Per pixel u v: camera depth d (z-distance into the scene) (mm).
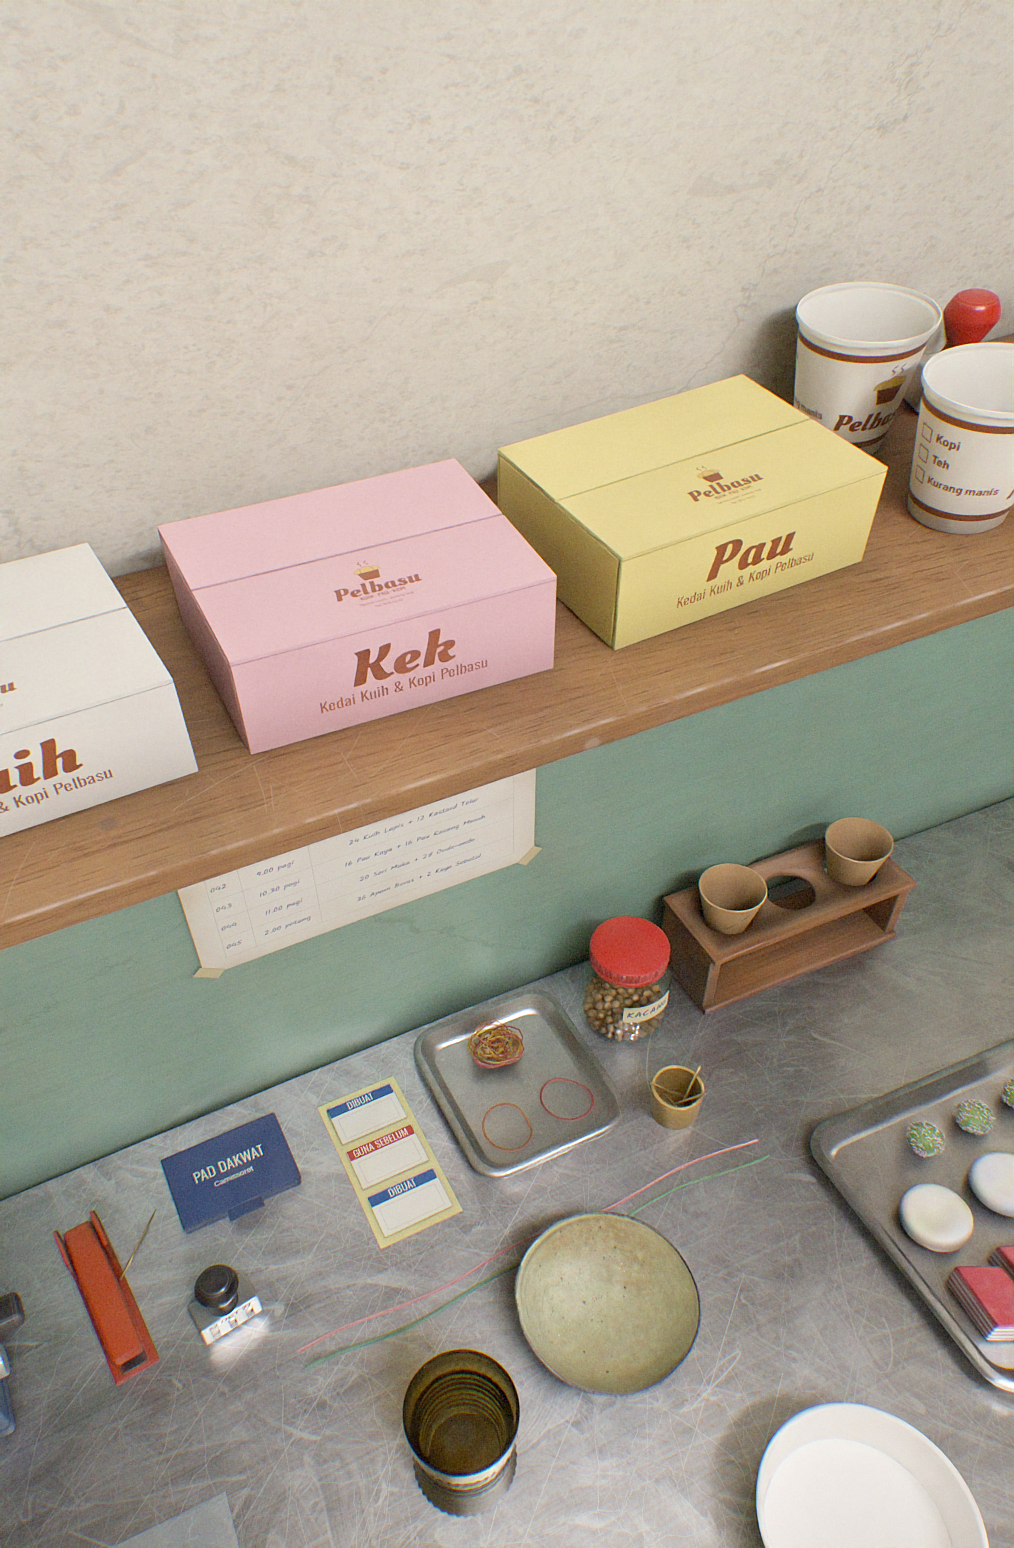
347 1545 956
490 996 1286
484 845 1095
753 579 708
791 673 694
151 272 641
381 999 1199
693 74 696
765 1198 1130
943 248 856
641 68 681
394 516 673
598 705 661
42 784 589
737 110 722
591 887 1225
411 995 1218
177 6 573
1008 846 1418
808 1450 987
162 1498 980
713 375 843
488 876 1135
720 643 696
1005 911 1354
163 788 622
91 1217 1129
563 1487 978
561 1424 1007
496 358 760
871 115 763
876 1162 1153
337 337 706
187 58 587
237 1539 961
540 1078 1213
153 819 607
